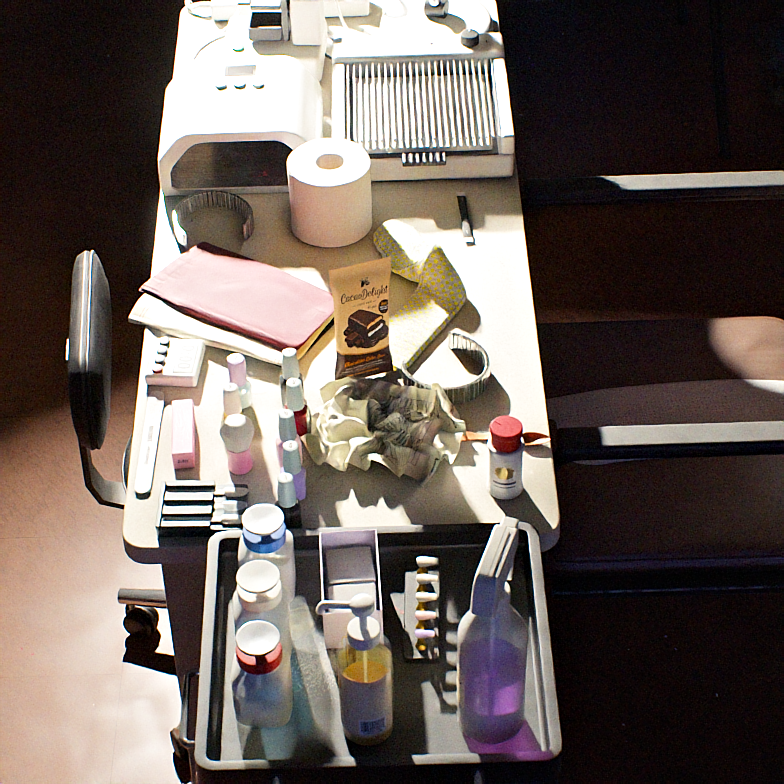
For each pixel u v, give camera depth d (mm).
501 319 2448
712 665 2997
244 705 1930
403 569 2111
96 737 2927
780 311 3635
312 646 2033
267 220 2620
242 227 2610
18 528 3264
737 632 3046
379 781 1899
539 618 2018
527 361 2386
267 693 1914
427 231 2591
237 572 2115
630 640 3040
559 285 3712
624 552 2571
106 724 2945
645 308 3653
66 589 3156
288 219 2620
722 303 3657
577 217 3873
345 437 2279
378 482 2234
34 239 3871
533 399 2333
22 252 3840
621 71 4271
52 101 4247
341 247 2570
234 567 2121
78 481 3345
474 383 2322
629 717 2926
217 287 2493
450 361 2390
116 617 3107
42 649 3061
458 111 2670
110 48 4405
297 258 2555
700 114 4135
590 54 4327
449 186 2667
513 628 1840
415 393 2317
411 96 2701
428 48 2776
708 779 2836
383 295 2281
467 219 2598
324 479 2240
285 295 2476
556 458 2404
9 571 3190
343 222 2545
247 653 1889
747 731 2900
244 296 2477
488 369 2341
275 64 2718
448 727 1947
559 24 4426
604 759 2869
